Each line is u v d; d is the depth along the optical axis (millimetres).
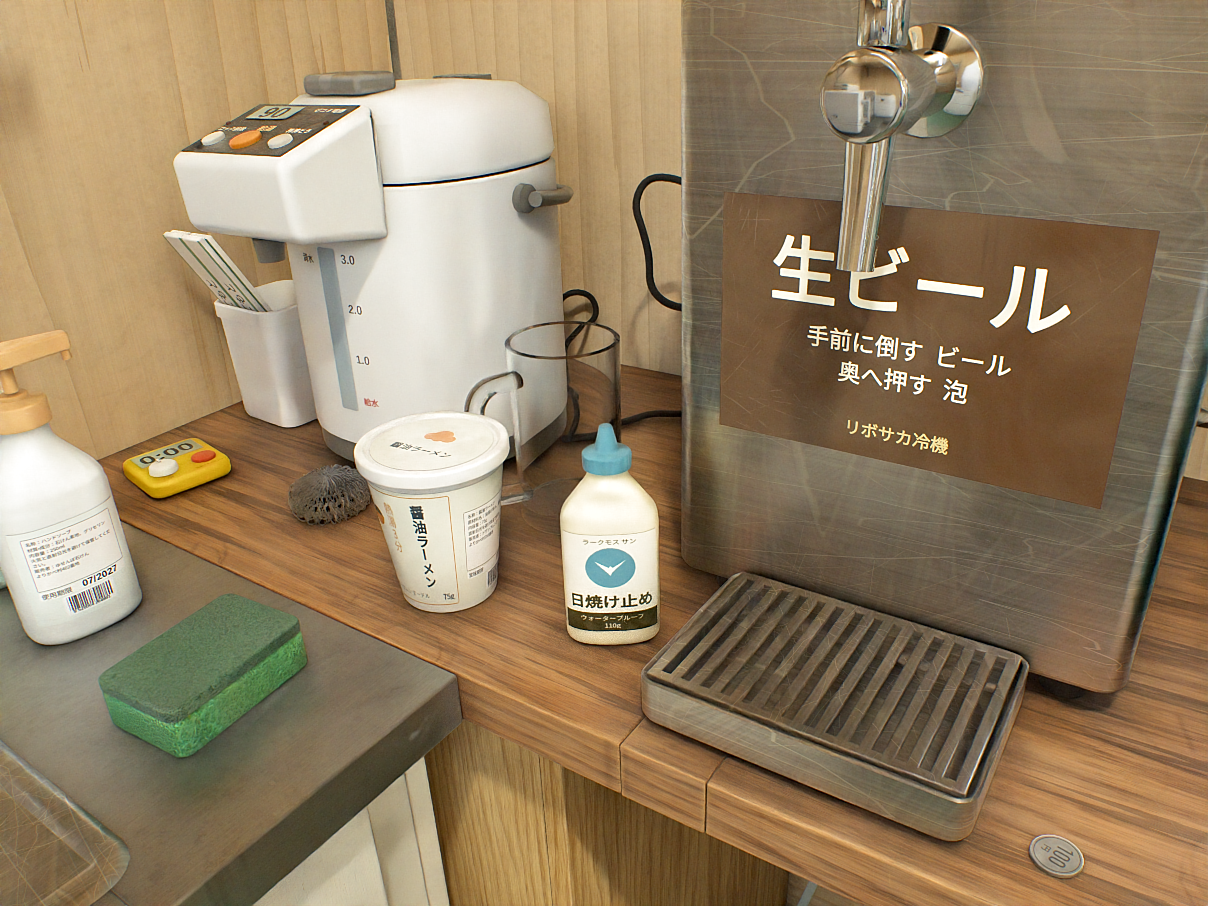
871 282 447
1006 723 431
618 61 859
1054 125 377
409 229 655
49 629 558
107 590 574
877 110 329
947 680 457
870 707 479
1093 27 356
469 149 650
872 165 343
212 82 834
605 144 902
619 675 526
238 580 630
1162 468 405
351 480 704
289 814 442
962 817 393
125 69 765
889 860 404
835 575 525
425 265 668
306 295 723
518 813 629
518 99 689
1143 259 377
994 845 408
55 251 751
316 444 828
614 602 535
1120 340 394
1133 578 430
